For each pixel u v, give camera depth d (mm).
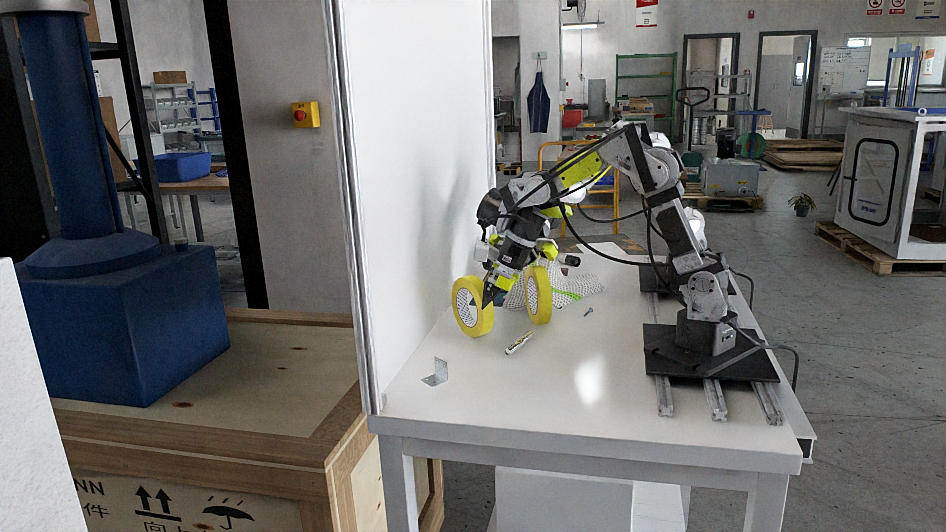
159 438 1208
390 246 1006
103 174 1429
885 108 4612
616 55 11903
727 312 1025
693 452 819
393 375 1038
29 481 543
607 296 1387
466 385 1006
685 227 972
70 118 1337
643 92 12457
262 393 1415
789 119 12751
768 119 14895
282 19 2095
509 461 904
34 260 1358
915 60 7905
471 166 1529
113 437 1225
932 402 2529
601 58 12445
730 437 829
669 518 1618
